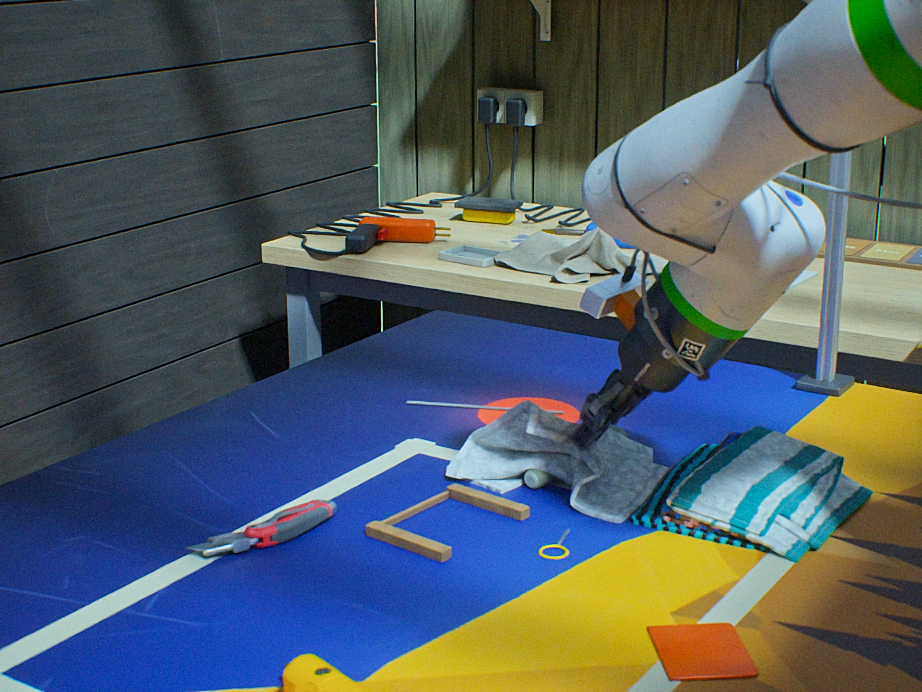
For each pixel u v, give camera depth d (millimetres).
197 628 1236
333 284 2591
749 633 1224
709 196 1186
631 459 1544
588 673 1161
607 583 1317
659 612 1262
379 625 1241
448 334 2092
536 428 1507
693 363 1387
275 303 2909
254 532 1384
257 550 1387
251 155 2773
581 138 2871
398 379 1892
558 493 1521
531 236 2488
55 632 1229
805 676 1154
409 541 1380
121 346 2546
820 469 1490
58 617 1255
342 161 3032
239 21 2683
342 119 3009
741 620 1246
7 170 2264
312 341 2657
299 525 1409
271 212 2853
